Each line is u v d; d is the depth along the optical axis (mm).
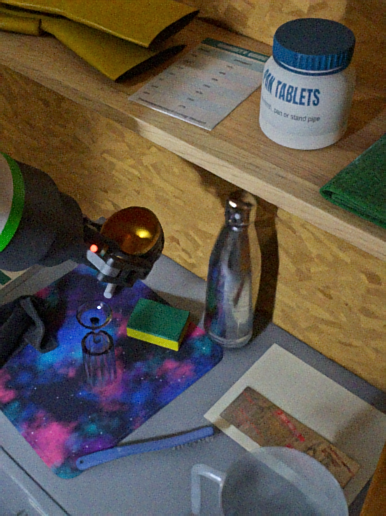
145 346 1054
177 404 979
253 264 938
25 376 1030
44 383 1018
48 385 1015
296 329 1042
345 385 983
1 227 603
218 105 729
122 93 761
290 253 969
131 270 736
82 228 700
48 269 1186
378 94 726
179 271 1162
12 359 1054
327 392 975
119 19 794
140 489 893
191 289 1132
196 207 1068
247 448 922
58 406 989
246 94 741
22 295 1107
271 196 639
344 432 929
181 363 1027
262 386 989
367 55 733
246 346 1043
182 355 1037
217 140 688
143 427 957
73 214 692
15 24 862
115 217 827
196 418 961
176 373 1015
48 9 838
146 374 1017
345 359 997
